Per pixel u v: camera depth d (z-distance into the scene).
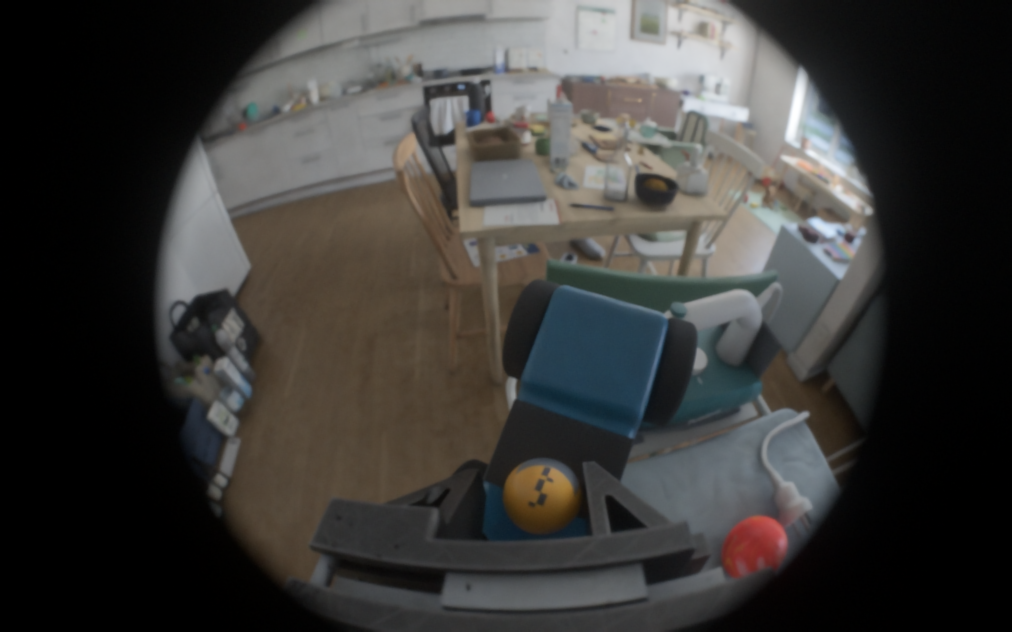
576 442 0.129
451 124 2.748
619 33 2.823
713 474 0.284
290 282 1.959
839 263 1.170
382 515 0.069
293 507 0.974
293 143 2.525
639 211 0.959
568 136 1.141
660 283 0.495
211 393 1.125
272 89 2.501
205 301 1.364
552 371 0.136
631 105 3.035
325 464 1.123
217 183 2.493
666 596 0.050
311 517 0.959
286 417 1.259
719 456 0.298
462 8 2.256
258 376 1.409
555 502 0.099
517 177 1.080
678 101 3.034
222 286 1.694
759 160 1.027
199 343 1.113
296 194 2.926
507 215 0.933
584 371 0.134
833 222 2.377
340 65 2.580
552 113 1.084
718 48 2.939
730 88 3.309
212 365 1.167
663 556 0.054
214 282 1.609
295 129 2.445
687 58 3.041
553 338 0.141
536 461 0.113
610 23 2.731
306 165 2.704
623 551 0.056
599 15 2.663
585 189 1.064
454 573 0.057
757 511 0.248
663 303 0.519
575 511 0.103
